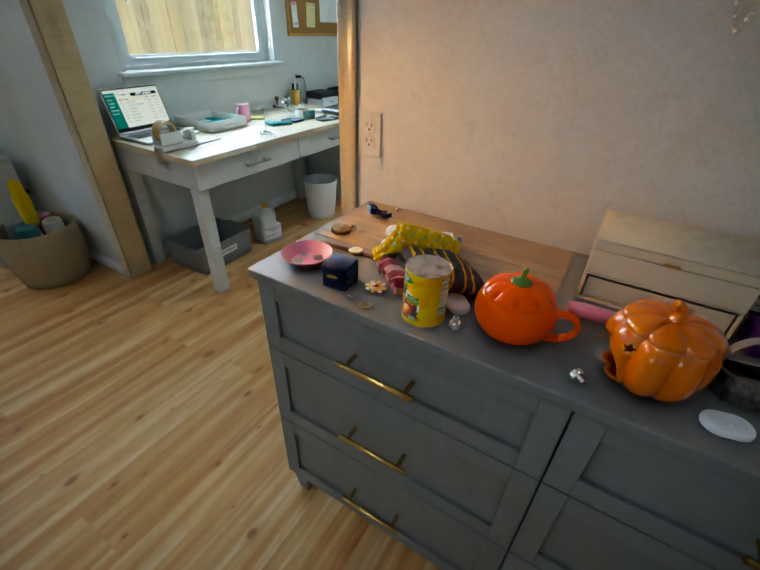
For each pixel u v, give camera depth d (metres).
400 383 0.767
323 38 3.187
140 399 1.617
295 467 1.210
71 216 2.308
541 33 0.773
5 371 1.726
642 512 0.596
